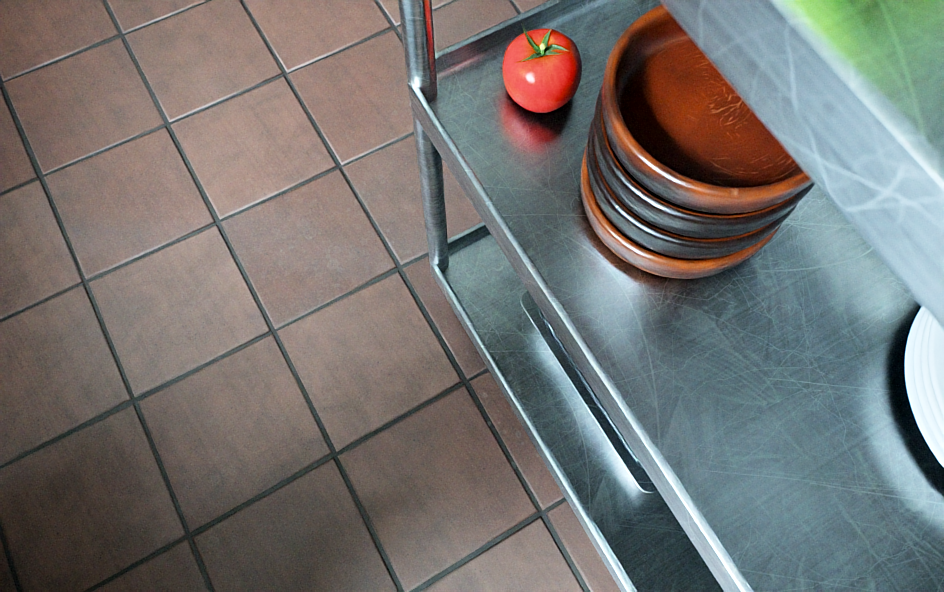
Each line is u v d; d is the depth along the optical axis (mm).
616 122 488
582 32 691
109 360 1090
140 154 1225
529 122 653
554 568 985
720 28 250
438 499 1018
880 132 211
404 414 1064
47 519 1007
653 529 859
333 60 1301
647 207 510
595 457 889
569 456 889
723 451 544
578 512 855
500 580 979
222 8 1342
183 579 979
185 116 1257
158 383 1078
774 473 538
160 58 1300
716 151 513
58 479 1026
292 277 1143
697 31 261
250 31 1323
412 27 576
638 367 568
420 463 1036
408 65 621
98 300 1127
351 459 1038
